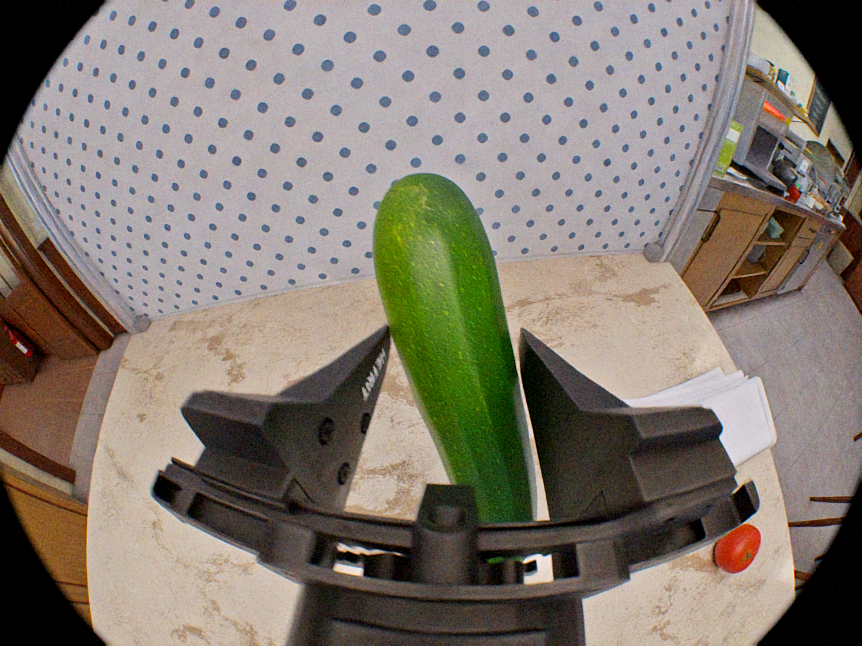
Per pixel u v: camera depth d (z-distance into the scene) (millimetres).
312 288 462
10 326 894
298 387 81
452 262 104
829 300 1282
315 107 250
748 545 130
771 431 187
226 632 155
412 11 181
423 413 115
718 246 798
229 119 231
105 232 271
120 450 281
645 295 419
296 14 161
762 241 828
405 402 341
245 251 381
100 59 90
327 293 453
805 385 888
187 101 194
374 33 196
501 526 55
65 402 1089
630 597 175
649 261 466
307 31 179
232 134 247
